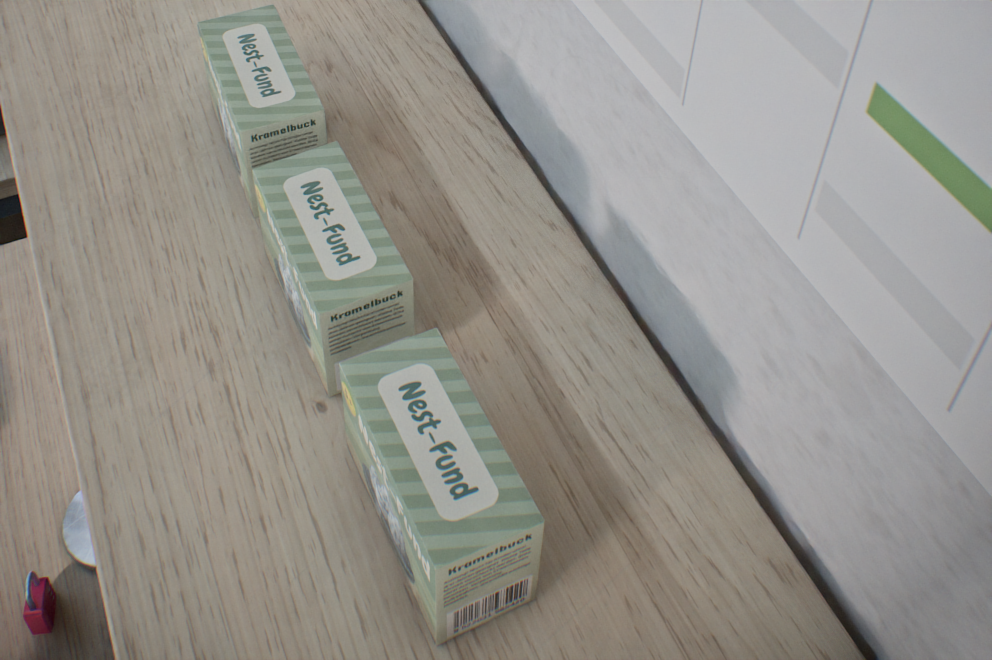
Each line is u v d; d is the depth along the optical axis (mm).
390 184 552
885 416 353
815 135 343
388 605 401
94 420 457
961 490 328
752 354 421
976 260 292
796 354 392
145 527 423
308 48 629
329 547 416
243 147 506
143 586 406
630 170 476
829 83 330
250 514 426
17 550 998
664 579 406
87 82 609
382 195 546
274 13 561
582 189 529
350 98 598
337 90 603
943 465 333
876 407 357
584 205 532
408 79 609
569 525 422
